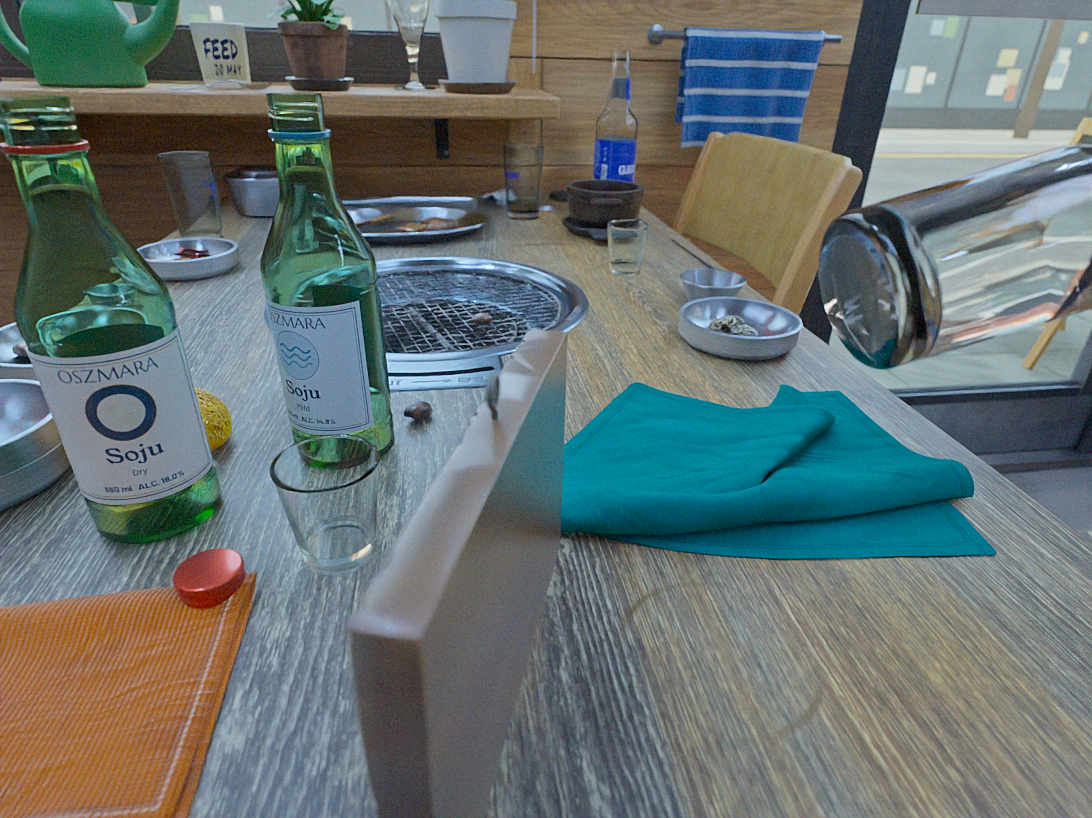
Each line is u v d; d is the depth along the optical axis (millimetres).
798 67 1172
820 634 307
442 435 459
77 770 239
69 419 314
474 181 1245
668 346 610
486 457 199
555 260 858
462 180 1241
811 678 285
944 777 246
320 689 274
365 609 146
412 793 163
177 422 337
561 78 1184
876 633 308
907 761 252
